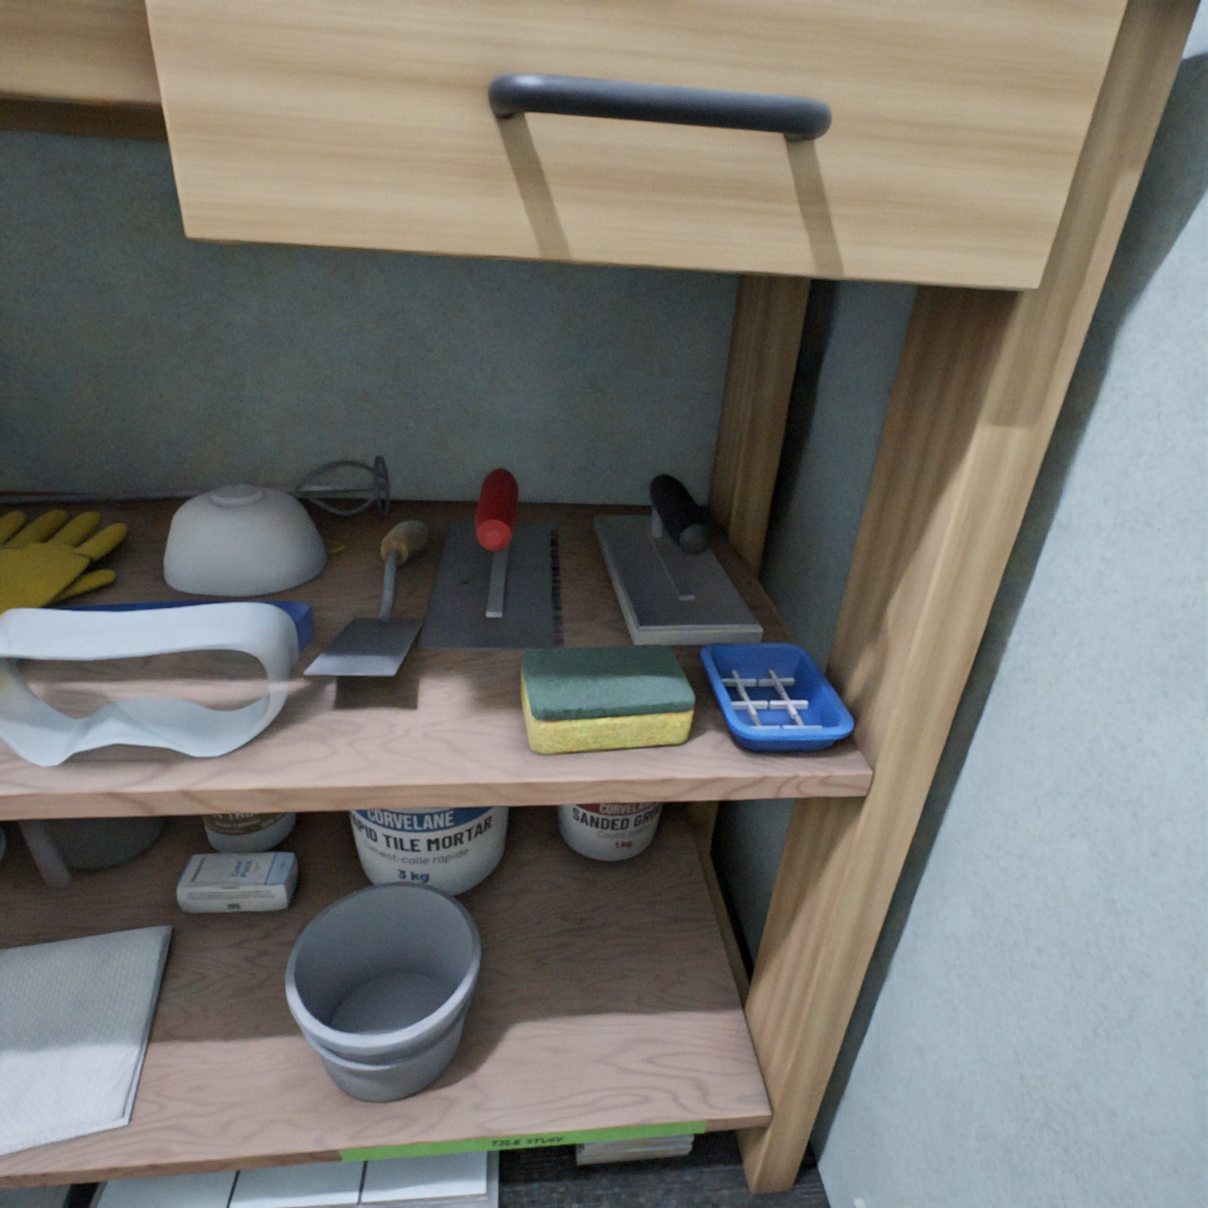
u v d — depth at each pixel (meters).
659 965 0.711
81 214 0.630
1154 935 0.330
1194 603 0.312
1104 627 0.359
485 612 0.572
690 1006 0.677
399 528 0.600
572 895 0.776
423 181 0.260
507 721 0.458
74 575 0.551
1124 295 0.348
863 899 0.490
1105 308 0.359
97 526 0.667
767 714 0.478
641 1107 0.599
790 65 0.256
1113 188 0.302
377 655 0.469
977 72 0.262
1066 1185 0.382
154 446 0.725
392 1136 0.570
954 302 0.363
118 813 0.395
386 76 0.245
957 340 0.360
